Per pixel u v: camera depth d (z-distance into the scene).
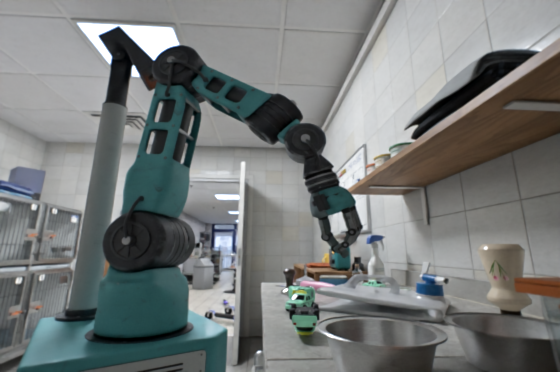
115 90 0.706
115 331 0.443
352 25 1.751
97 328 0.457
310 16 1.686
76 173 3.594
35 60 2.089
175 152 0.566
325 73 2.224
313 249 3.504
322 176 0.512
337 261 1.614
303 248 3.559
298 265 2.230
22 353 2.458
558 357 0.320
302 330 0.489
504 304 0.539
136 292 0.458
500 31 0.792
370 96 1.748
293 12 1.658
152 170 0.528
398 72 1.390
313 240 3.519
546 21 0.663
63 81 2.347
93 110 2.844
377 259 1.248
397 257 1.356
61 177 3.571
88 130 3.303
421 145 0.700
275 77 2.288
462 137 0.650
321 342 0.457
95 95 2.557
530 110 0.525
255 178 3.727
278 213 3.640
